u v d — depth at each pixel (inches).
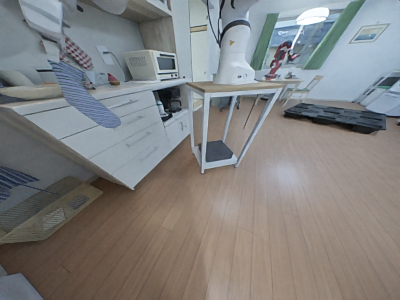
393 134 61.19
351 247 23.81
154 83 29.90
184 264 22.31
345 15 79.83
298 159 46.59
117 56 33.57
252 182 37.81
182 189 36.23
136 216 29.85
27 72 21.28
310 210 30.08
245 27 16.04
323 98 121.66
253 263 22.20
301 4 84.48
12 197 24.94
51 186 29.40
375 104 86.31
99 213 30.70
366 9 77.62
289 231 26.37
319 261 22.22
